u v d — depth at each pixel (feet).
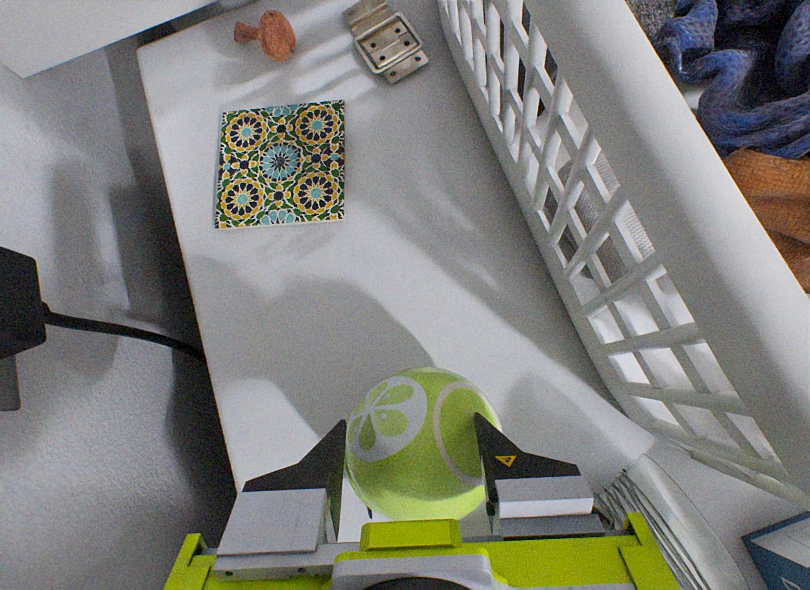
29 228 1.192
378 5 1.326
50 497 0.982
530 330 1.088
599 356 0.957
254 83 1.344
